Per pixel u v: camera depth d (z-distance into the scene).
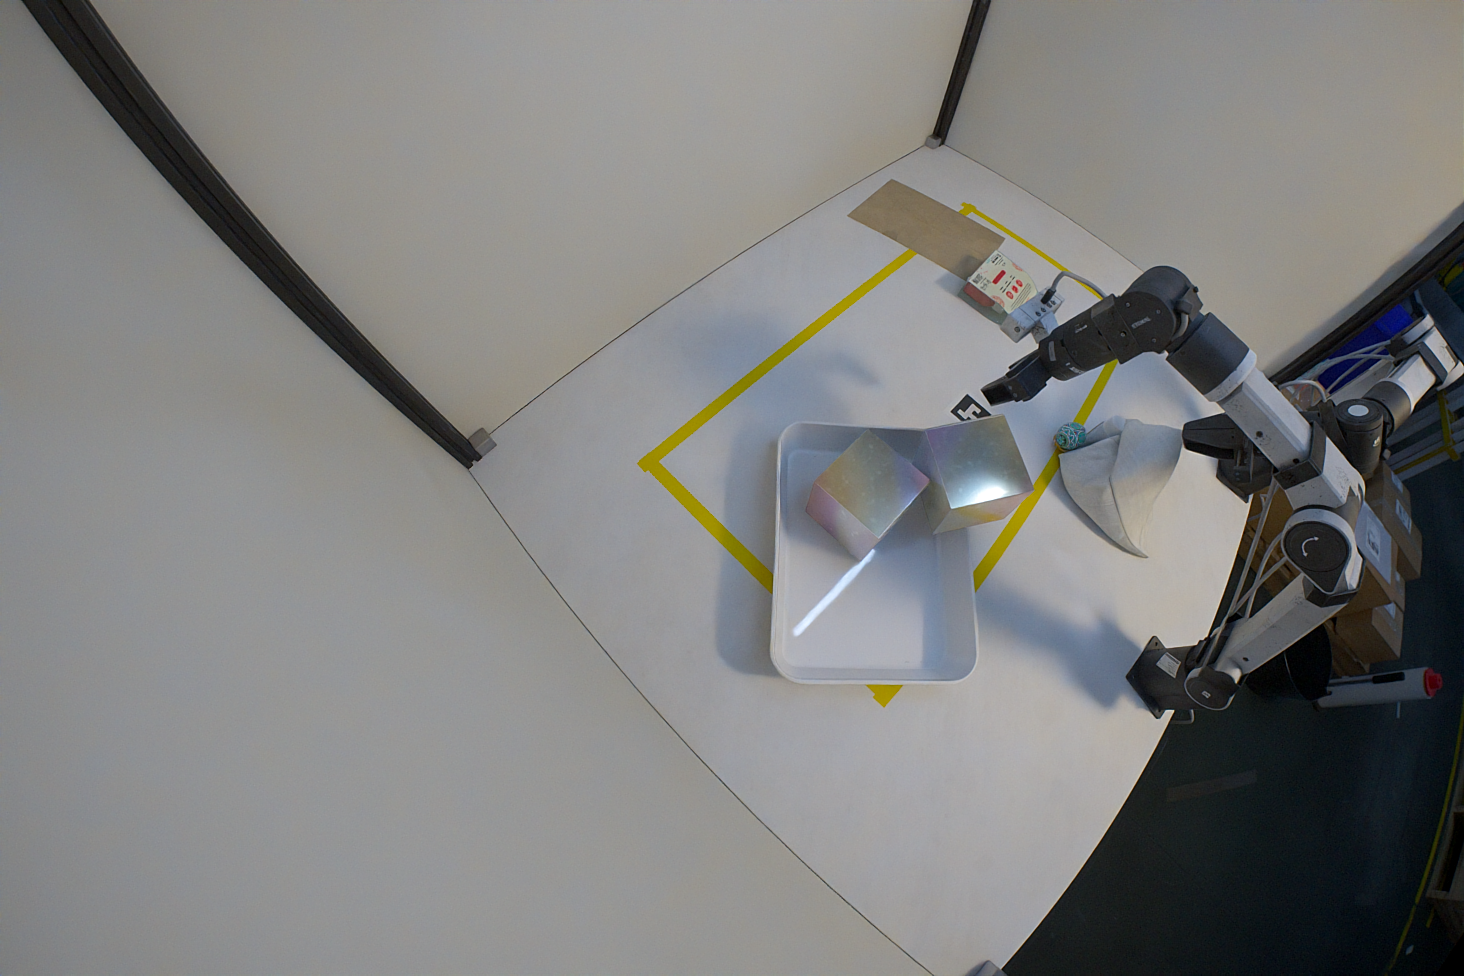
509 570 0.464
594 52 0.399
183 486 0.110
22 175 0.067
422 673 0.180
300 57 0.230
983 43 0.780
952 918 0.416
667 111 0.517
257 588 0.119
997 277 0.767
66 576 0.055
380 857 0.088
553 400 0.729
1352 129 0.344
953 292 0.810
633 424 0.706
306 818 0.078
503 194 0.455
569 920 0.124
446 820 0.121
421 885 0.091
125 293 0.119
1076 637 0.552
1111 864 0.953
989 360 0.744
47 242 0.078
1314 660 0.981
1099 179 0.804
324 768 0.095
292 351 0.288
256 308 0.262
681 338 0.772
